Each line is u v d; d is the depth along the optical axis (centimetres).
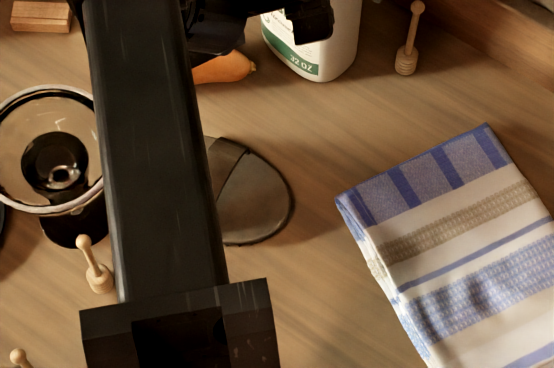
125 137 54.9
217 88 107.2
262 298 49.7
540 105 106.0
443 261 98.5
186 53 58.0
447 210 100.2
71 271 99.7
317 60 102.7
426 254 98.7
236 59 104.9
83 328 49.3
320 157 104.1
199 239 51.9
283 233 101.0
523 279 97.5
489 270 97.8
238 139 104.9
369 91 106.9
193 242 51.8
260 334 49.9
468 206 100.6
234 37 76.8
